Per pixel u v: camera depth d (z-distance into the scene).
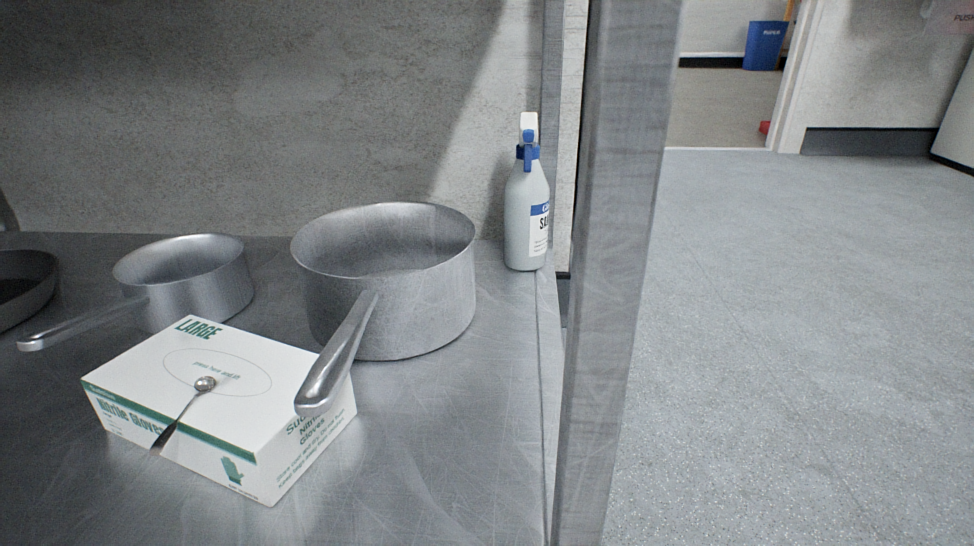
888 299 1.096
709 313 1.054
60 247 0.915
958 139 1.891
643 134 0.202
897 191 1.707
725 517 0.638
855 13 1.880
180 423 0.436
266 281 0.795
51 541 0.412
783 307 1.072
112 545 0.408
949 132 1.931
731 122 2.693
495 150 0.882
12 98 0.894
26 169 0.959
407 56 0.817
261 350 0.525
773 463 0.712
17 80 0.878
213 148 0.914
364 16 0.793
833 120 2.067
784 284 1.158
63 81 0.873
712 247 1.335
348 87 0.847
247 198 0.958
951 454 0.723
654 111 0.198
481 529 0.417
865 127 2.069
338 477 0.465
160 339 0.544
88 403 0.555
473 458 0.483
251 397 0.462
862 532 0.618
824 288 1.140
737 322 1.023
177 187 0.957
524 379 0.583
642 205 0.216
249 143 0.905
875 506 0.650
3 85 0.884
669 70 0.190
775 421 0.782
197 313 0.661
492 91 0.835
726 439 0.751
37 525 0.425
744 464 0.711
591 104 0.203
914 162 2.006
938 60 1.937
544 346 0.638
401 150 0.893
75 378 0.592
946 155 1.943
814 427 0.771
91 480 0.464
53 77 0.871
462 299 0.639
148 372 0.495
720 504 0.655
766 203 1.619
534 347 0.637
